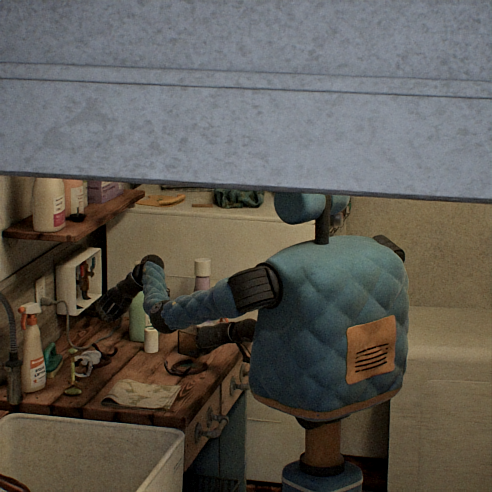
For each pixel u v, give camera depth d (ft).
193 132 4.738
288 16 4.615
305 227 15.187
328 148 4.639
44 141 4.877
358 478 12.637
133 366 14.178
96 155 4.843
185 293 15.709
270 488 16.010
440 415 15.180
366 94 4.567
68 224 13.736
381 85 4.530
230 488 15.924
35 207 13.354
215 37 4.692
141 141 4.791
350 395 11.939
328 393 11.811
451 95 4.485
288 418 15.774
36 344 13.384
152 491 11.705
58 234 13.336
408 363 15.091
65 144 4.860
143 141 4.789
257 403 15.821
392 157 4.595
